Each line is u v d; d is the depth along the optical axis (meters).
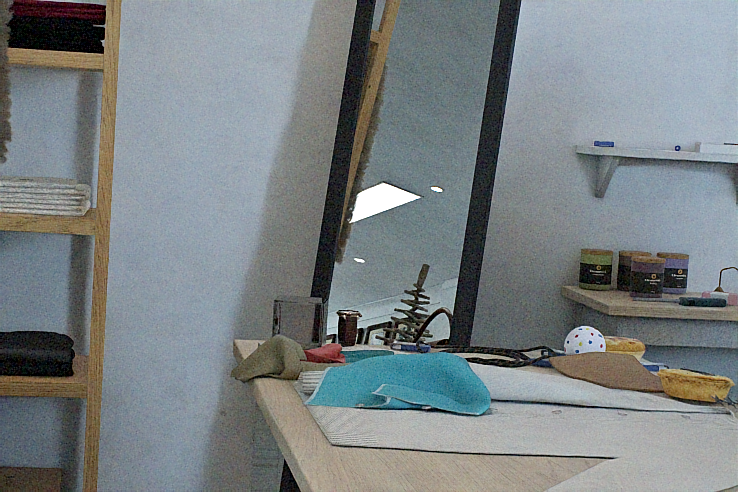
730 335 4.073
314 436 1.988
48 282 4.229
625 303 4.034
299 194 4.303
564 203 4.407
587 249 4.335
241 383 4.322
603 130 4.406
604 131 4.406
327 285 4.013
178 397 4.301
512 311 4.410
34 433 4.255
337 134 4.063
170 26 4.221
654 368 2.688
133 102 4.223
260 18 4.252
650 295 4.149
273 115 4.277
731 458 1.985
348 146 4.044
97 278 3.749
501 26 3.902
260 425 2.717
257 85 4.265
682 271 4.336
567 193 4.406
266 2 4.251
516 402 2.306
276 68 4.268
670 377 2.406
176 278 4.275
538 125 4.379
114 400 4.278
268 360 2.404
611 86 4.399
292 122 4.285
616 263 4.441
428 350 2.745
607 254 4.303
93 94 4.207
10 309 4.221
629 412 2.282
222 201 4.276
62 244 4.226
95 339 3.760
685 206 4.455
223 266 4.290
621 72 4.400
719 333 4.068
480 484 1.781
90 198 4.227
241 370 2.424
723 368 4.508
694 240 4.467
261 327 4.317
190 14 4.225
